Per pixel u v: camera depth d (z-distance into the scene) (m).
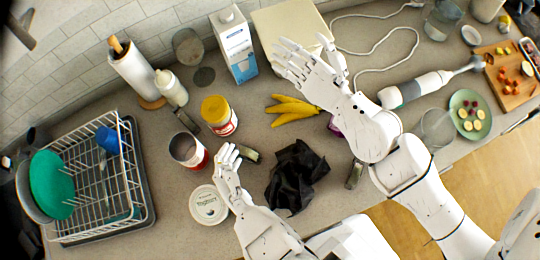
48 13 0.185
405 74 0.820
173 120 0.759
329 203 0.685
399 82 0.810
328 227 0.729
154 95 0.743
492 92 0.807
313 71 0.545
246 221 0.502
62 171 0.606
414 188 0.462
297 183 0.677
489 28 0.915
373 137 0.470
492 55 0.841
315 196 0.691
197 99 0.783
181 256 0.624
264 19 0.698
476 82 0.819
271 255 0.460
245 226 0.499
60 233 0.590
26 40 0.156
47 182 0.533
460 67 0.794
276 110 0.760
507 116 0.775
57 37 0.490
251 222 0.499
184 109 0.772
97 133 0.631
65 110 0.724
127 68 0.593
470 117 0.766
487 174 1.599
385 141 0.462
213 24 0.592
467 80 0.820
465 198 1.546
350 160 0.725
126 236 0.631
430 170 0.462
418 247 1.446
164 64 0.806
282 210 0.677
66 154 0.704
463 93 0.789
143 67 0.643
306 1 0.722
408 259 1.422
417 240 1.462
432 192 0.457
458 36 0.887
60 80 0.612
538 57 0.843
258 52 0.841
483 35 0.898
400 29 0.885
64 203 0.580
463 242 0.438
